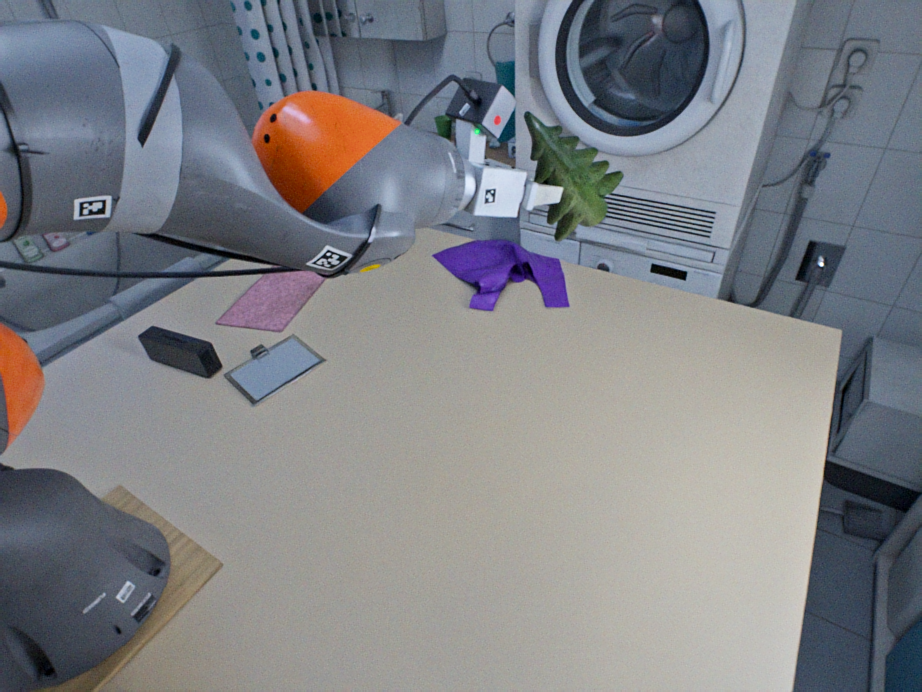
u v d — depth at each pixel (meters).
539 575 0.743
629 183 1.355
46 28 0.305
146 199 0.348
